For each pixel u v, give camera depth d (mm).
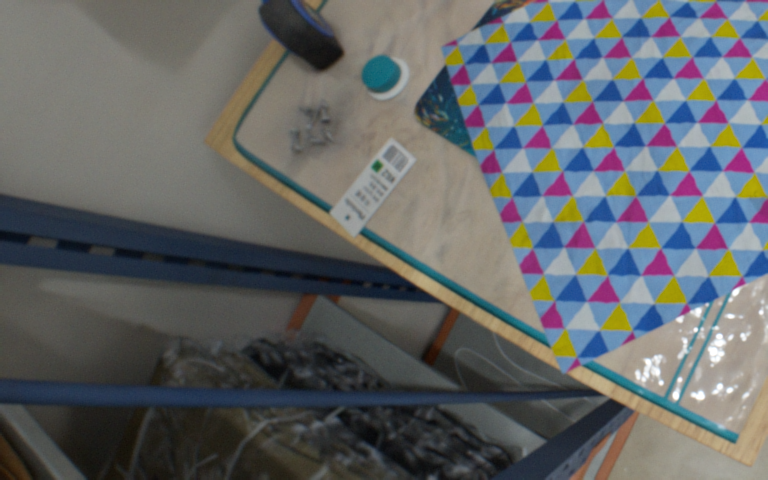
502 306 378
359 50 439
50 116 299
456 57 430
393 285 809
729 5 446
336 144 414
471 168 407
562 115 414
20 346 320
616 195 396
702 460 1068
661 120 412
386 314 850
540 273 383
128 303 408
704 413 358
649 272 382
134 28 336
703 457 1070
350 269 659
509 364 1007
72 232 312
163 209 416
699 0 448
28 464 177
